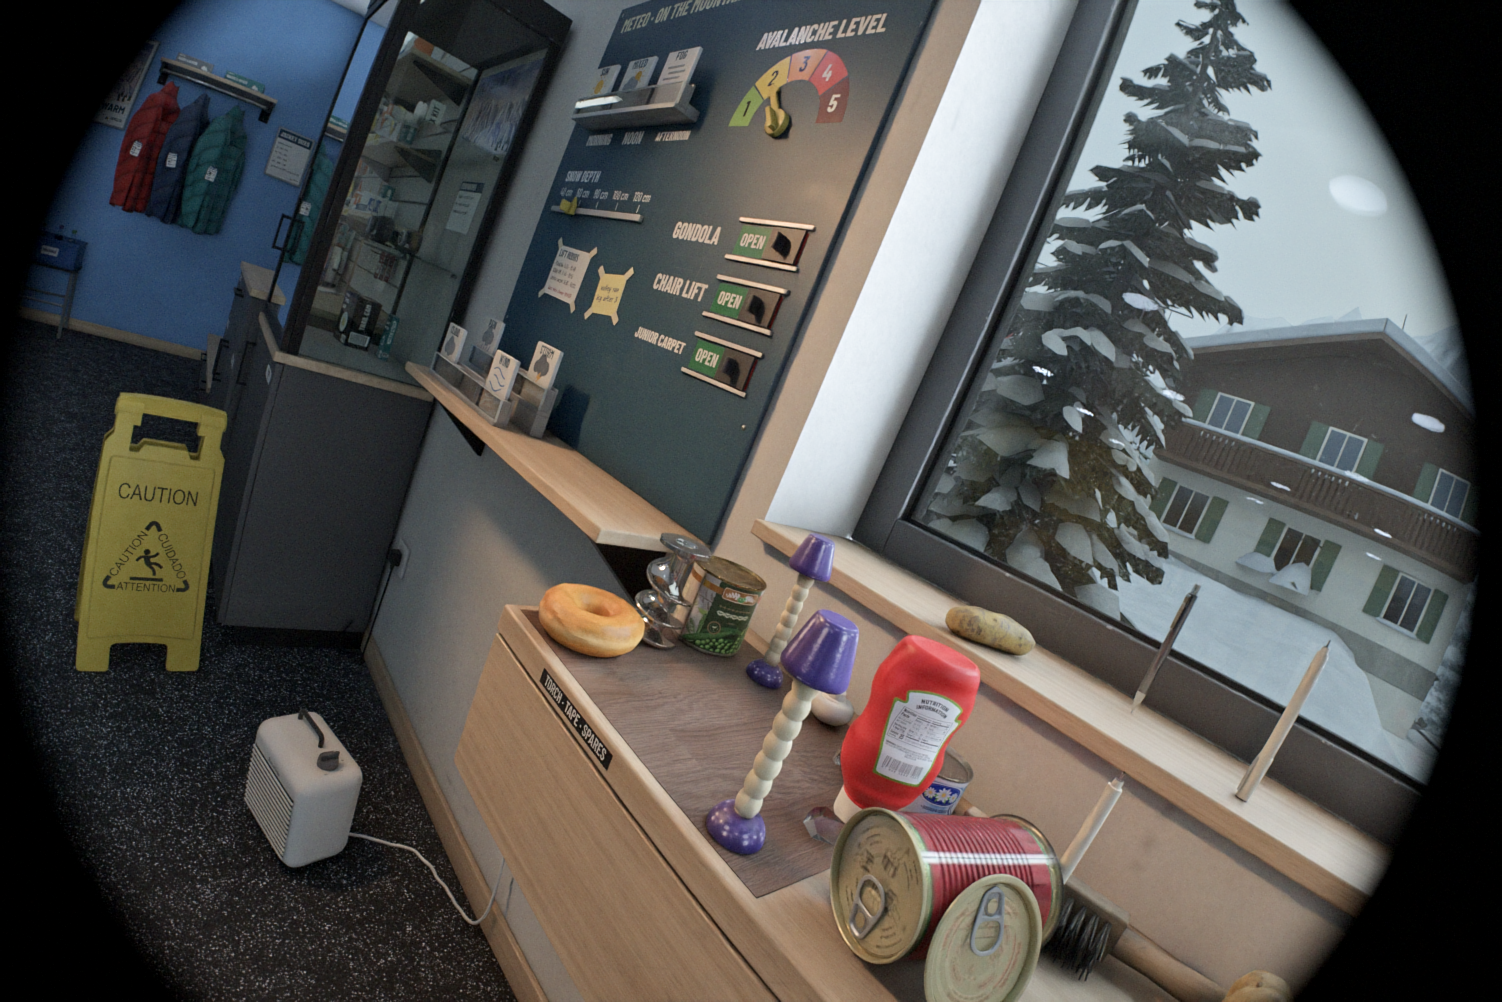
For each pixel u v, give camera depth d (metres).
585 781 0.490
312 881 1.090
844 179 0.828
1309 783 0.557
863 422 0.900
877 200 0.800
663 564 0.665
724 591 0.682
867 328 0.829
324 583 1.708
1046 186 0.859
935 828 0.368
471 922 1.142
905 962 0.367
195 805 1.110
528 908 1.084
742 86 1.011
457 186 1.869
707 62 1.093
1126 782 0.516
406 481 1.752
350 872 1.147
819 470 0.879
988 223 0.907
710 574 0.685
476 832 1.245
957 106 0.775
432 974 1.026
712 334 0.961
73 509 1.778
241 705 1.419
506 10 1.438
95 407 2.535
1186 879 0.469
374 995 0.942
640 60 1.173
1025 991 0.374
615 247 1.195
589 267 1.251
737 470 0.881
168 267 3.601
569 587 0.622
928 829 0.364
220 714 1.360
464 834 1.279
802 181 0.881
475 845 1.241
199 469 1.365
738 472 0.882
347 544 1.711
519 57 1.723
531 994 1.020
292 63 3.585
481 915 1.165
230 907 0.958
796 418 0.836
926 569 0.893
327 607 1.737
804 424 0.825
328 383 1.532
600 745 0.483
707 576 0.688
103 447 1.214
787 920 0.368
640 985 0.415
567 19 1.531
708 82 1.080
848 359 0.829
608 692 0.540
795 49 0.937
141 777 1.096
